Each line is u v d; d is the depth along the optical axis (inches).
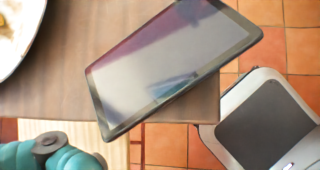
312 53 34.04
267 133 26.06
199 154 36.85
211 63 6.23
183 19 7.69
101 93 7.78
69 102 9.47
